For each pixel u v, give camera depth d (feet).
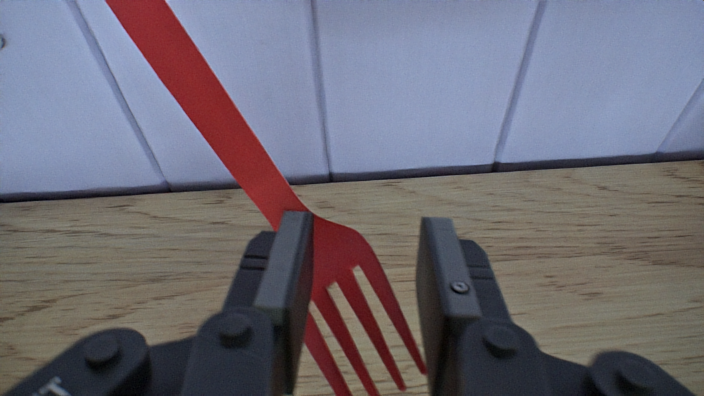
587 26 0.810
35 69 0.816
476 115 0.951
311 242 0.381
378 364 0.781
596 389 0.229
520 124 0.976
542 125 0.982
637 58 0.867
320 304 0.399
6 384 0.781
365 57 0.834
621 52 0.855
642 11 0.795
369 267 0.399
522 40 0.823
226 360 0.234
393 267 0.896
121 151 0.974
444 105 0.927
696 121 0.996
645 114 0.974
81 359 0.232
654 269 0.875
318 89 0.890
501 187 1.010
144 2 0.484
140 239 0.955
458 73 0.870
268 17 0.767
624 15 0.799
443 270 0.311
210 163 1.018
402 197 1.001
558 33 0.817
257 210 0.992
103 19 0.755
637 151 1.058
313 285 0.412
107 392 0.216
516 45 0.830
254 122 0.936
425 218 0.371
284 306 0.276
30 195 1.062
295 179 1.071
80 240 0.959
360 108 0.922
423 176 1.085
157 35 0.475
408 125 0.963
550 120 0.973
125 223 0.982
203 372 0.228
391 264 0.900
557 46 0.837
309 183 1.083
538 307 0.835
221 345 0.243
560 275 0.873
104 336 0.240
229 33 0.786
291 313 0.278
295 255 0.321
